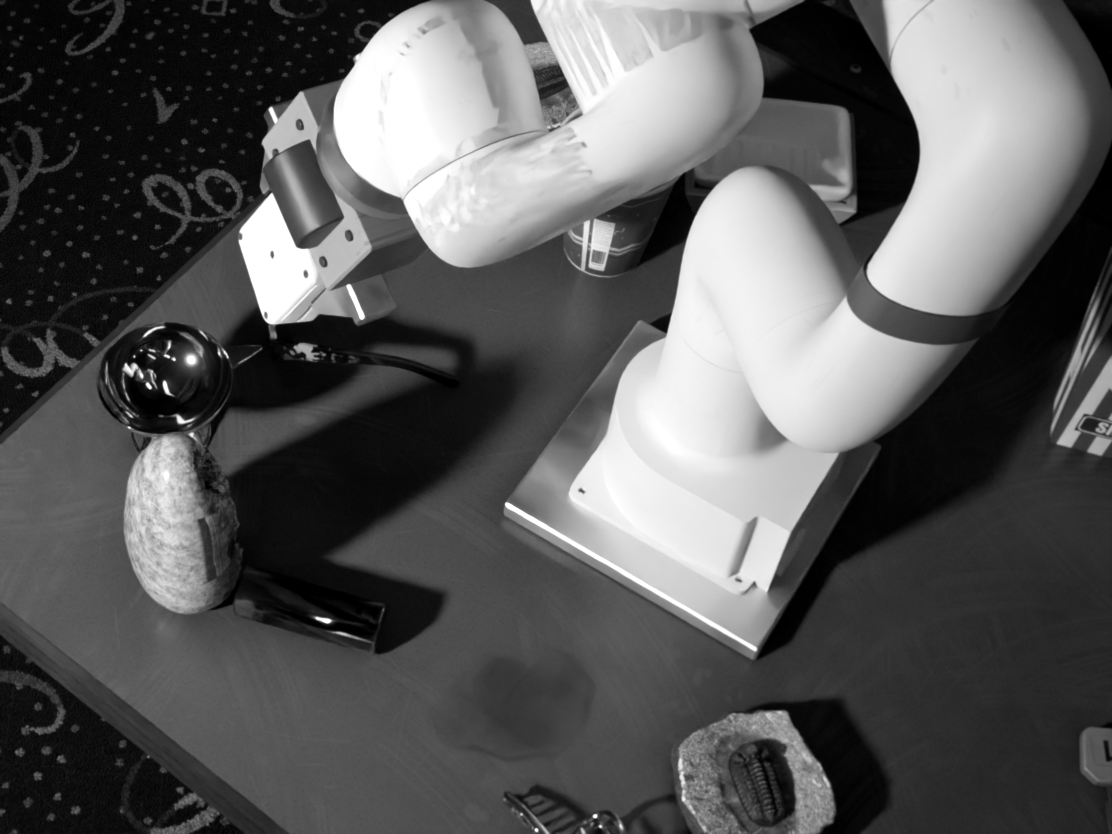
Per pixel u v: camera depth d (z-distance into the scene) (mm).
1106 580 1188
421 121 834
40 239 2324
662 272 1346
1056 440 1249
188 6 2581
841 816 1093
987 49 804
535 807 1098
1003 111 793
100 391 1211
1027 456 1246
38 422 1271
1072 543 1205
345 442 1258
